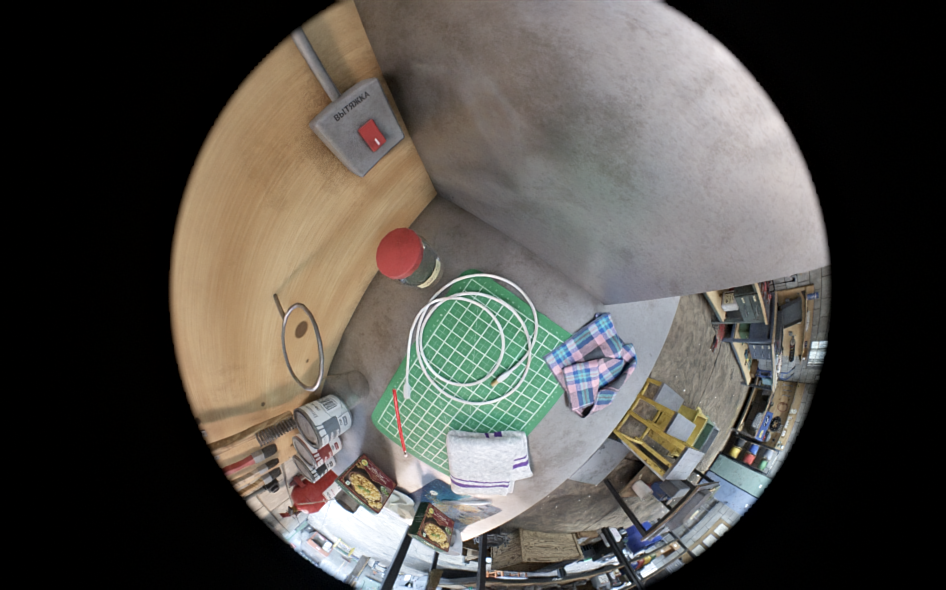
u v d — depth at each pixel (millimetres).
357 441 290
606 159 102
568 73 55
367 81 69
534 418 313
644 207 114
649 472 766
